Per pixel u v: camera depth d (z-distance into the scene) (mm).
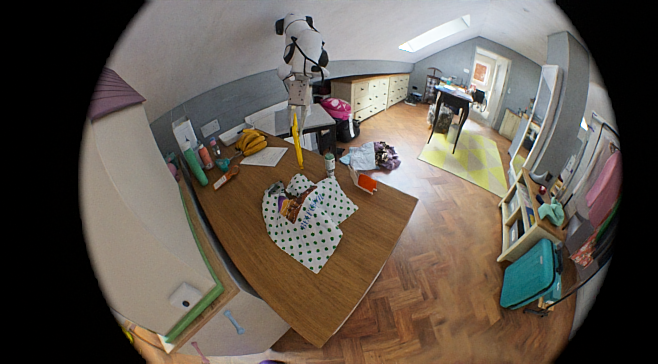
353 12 836
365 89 2451
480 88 5283
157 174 263
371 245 433
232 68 783
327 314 297
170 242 174
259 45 745
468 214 1393
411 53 2654
